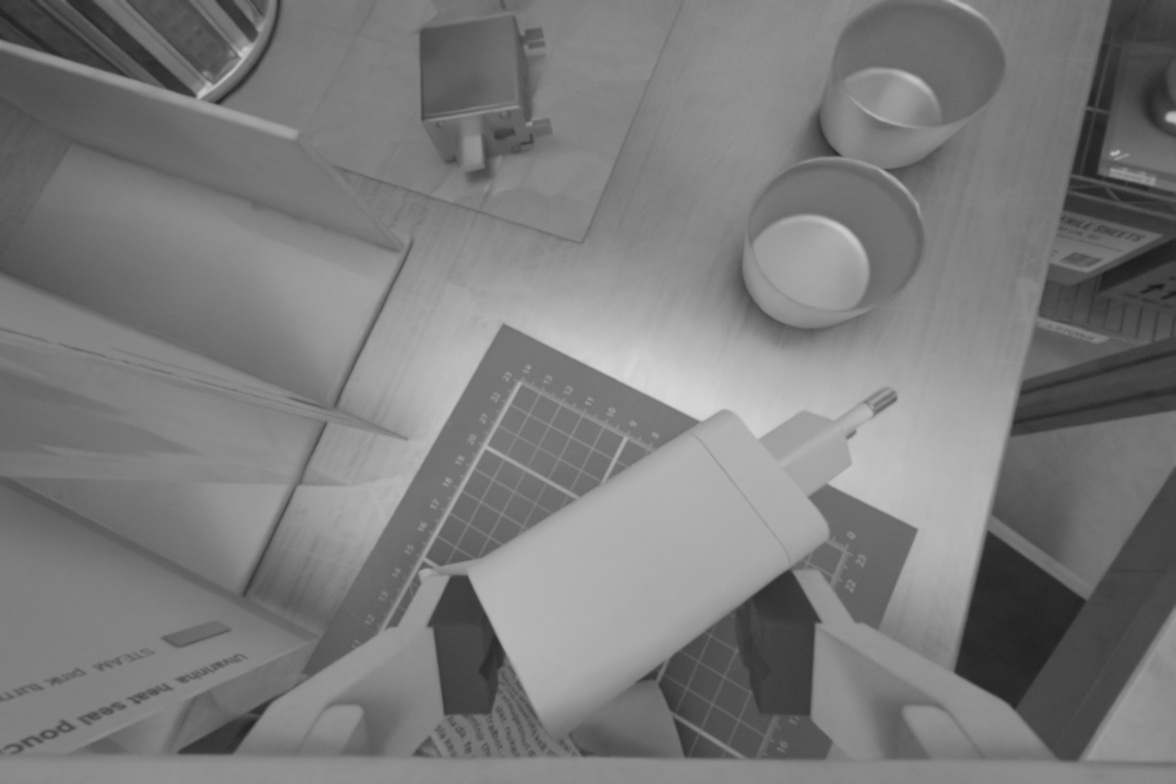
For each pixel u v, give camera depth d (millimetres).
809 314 193
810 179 208
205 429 231
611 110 252
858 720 79
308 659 210
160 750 203
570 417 218
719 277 227
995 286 214
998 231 219
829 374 213
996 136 228
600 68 258
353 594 211
